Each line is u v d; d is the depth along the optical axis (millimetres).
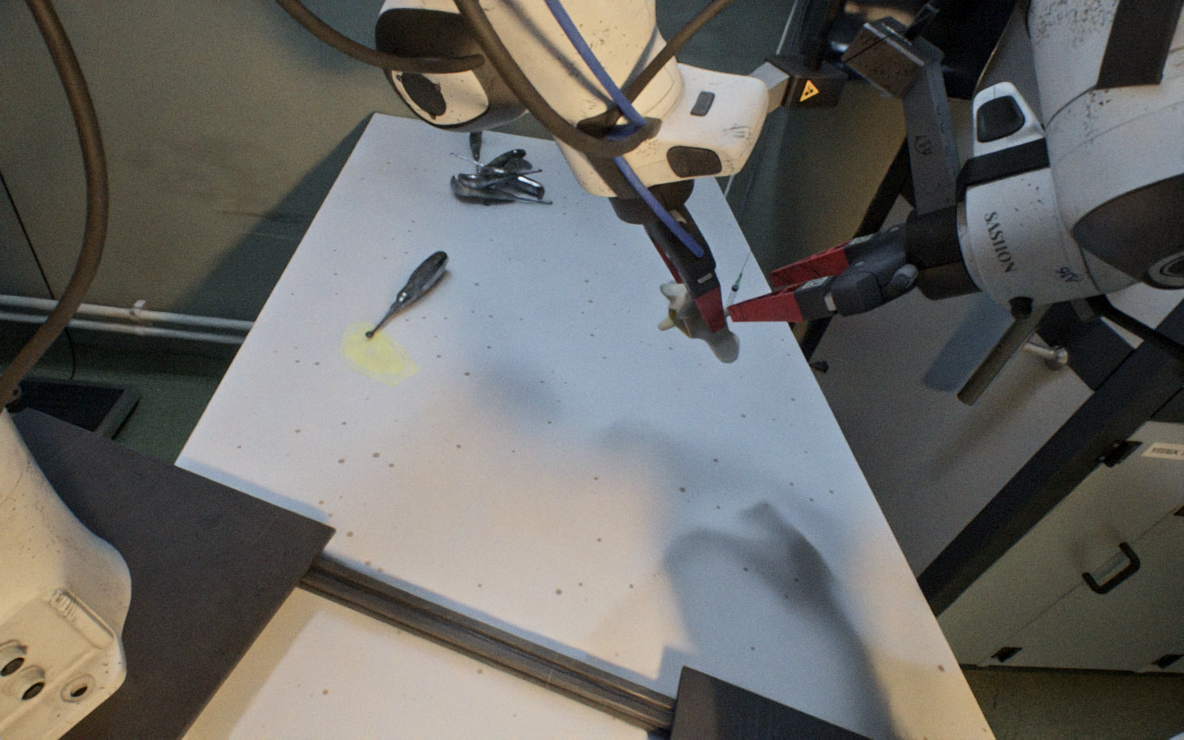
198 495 500
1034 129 347
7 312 1511
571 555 549
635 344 799
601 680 452
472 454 616
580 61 335
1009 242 337
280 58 1212
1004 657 1275
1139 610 1188
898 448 1255
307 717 420
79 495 482
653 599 531
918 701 503
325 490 555
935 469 1149
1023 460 968
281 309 730
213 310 1578
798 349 856
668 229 434
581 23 321
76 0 1136
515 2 318
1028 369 977
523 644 461
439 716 434
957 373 1121
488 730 433
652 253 988
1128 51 230
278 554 475
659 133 369
